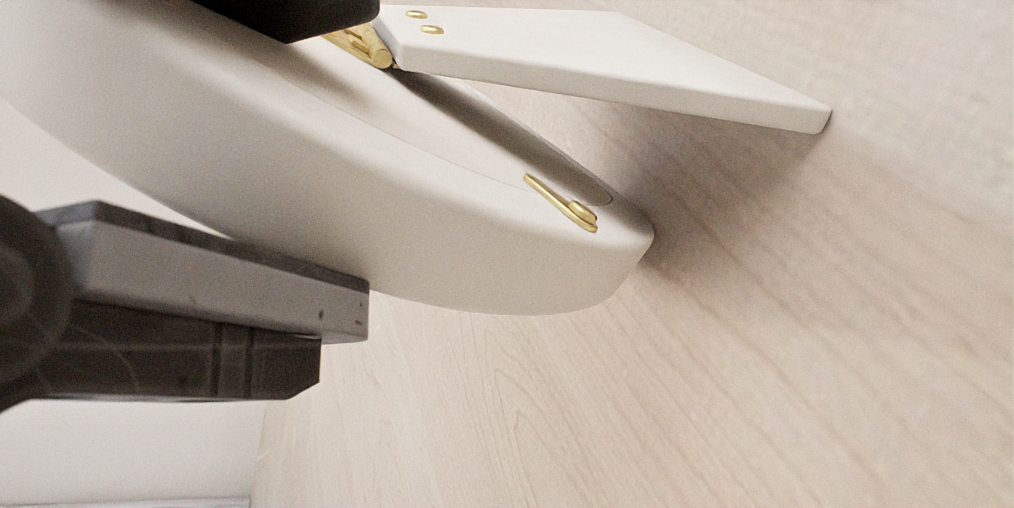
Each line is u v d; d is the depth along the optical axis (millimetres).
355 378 452
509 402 238
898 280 111
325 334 75
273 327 69
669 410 160
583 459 192
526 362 230
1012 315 95
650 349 170
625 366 178
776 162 139
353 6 90
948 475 101
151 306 56
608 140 198
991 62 102
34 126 649
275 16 92
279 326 69
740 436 139
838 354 120
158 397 59
